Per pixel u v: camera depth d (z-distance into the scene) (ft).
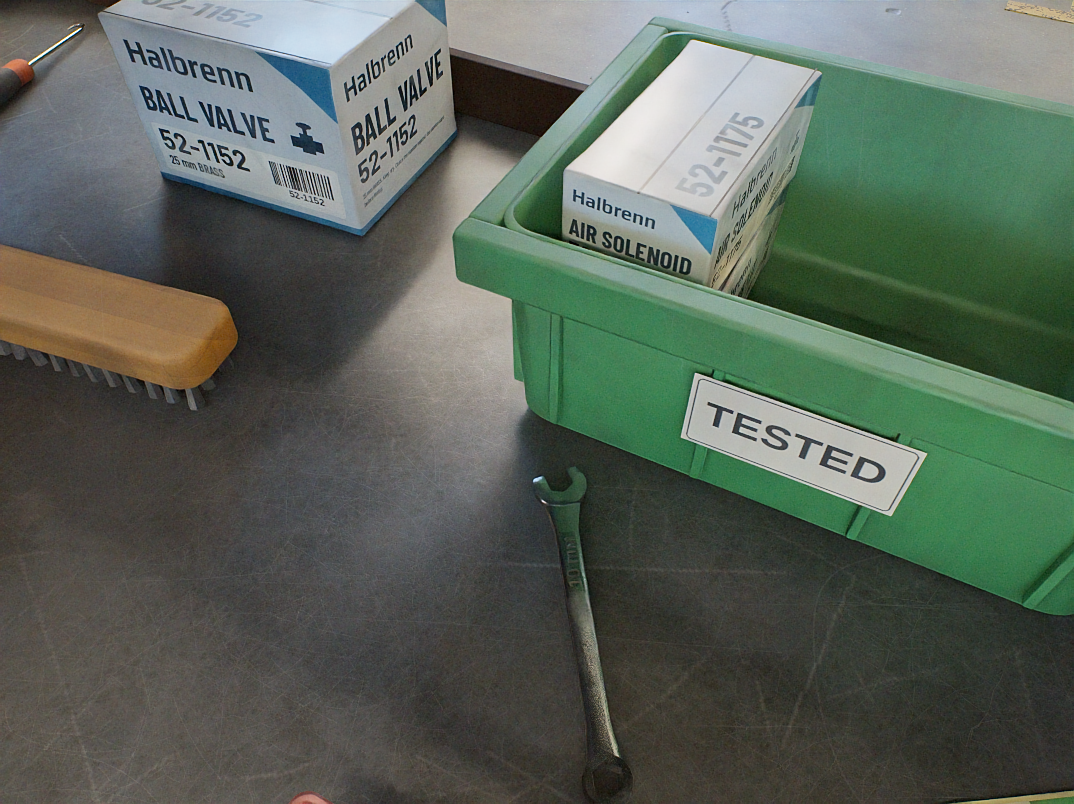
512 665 1.081
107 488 1.266
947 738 1.020
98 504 1.246
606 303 1.011
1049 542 1.014
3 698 1.050
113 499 1.252
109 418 1.359
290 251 1.648
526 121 1.917
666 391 1.145
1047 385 1.386
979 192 1.370
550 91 1.829
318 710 1.041
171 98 1.623
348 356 1.454
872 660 1.086
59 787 0.980
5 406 1.375
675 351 1.013
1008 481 0.973
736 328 0.945
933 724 1.031
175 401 1.378
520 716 1.037
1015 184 1.336
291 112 1.517
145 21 1.520
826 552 1.194
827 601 1.143
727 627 1.117
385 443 1.325
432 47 1.702
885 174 1.422
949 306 1.511
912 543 1.137
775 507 1.225
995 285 1.461
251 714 1.038
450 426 1.349
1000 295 1.468
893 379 0.892
